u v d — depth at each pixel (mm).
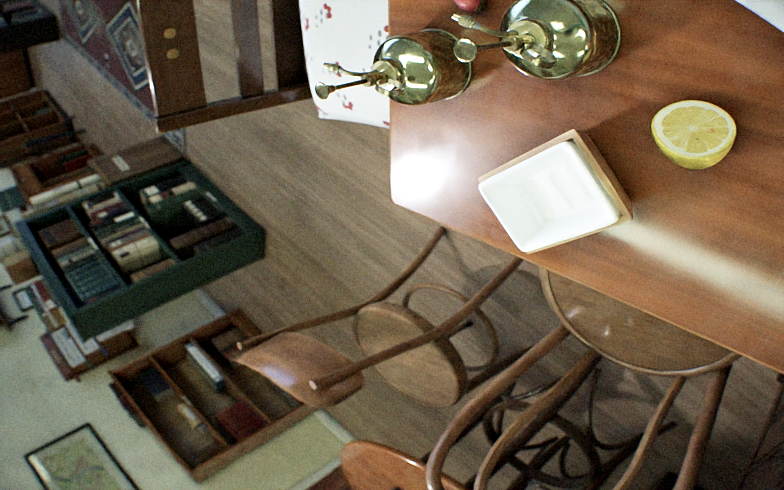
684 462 633
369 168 1858
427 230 1806
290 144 2139
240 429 3073
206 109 938
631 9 343
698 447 637
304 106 1942
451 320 1307
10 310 3544
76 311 2087
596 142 427
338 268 2363
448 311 1950
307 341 1210
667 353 802
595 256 486
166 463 2995
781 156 317
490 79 470
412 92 467
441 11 465
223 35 2094
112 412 3169
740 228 366
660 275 442
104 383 3316
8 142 4545
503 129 490
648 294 461
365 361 1117
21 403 3023
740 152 339
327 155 1995
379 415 2905
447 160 562
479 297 1363
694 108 334
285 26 1024
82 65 3837
